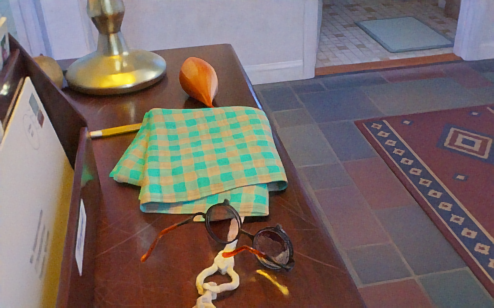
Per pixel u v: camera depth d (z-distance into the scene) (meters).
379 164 1.965
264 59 2.565
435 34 3.097
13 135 0.342
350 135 2.154
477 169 1.904
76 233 0.333
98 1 0.628
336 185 1.861
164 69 0.683
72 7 2.000
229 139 0.510
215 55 0.750
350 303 0.356
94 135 0.555
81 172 0.388
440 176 1.874
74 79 0.653
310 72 2.634
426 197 1.773
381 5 3.652
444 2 3.516
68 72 0.671
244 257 0.397
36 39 2.304
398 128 2.175
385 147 2.052
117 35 0.659
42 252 0.333
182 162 0.482
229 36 2.475
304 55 2.576
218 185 0.456
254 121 0.532
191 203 0.450
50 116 0.437
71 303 0.291
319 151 2.057
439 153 2.003
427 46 2.938
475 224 1.647
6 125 0.343
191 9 2.379
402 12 3.504
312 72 2.639
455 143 2.060
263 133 0.515
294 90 2.534
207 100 0.594
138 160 0.496
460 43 2.781
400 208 1.739
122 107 0.619
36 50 2.329
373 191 1.823
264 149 0.490
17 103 0.370
